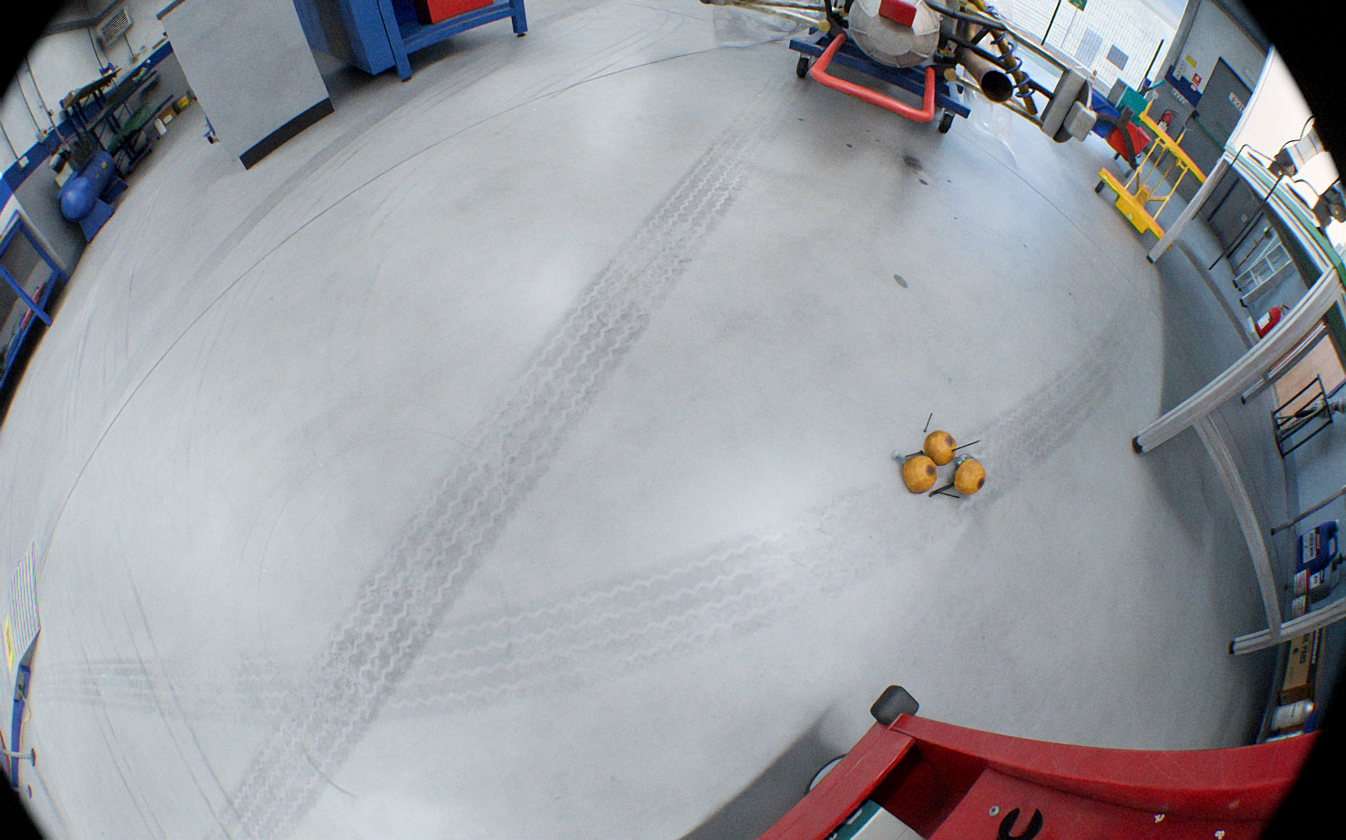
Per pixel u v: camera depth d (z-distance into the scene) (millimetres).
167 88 2242
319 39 1449
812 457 611
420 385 654
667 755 449
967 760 218
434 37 1174
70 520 485
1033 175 1079
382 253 788
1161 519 549
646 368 667
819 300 732
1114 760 95
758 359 677
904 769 305
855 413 641
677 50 1274
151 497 547
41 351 820
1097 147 1546
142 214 1172
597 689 484
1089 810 96
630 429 626
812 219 828
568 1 1759
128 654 395
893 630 509
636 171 884
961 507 578
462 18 1201
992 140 1159
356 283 755
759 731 461
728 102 1060
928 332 713
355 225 838
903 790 295
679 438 621
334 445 609
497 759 439
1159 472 596
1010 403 657
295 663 464
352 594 516
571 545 558
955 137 1108
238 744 386
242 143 983
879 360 683
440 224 818
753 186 869
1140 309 828
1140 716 379
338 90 1344
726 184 868
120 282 901
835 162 937
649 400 645
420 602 519
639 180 868
